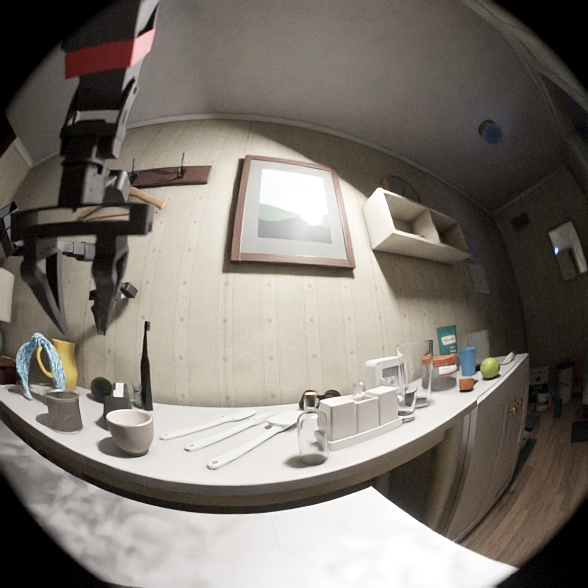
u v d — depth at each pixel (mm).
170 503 302
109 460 109
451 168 1135
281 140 826
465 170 1111
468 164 1040
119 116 65
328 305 643
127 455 139
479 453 259
